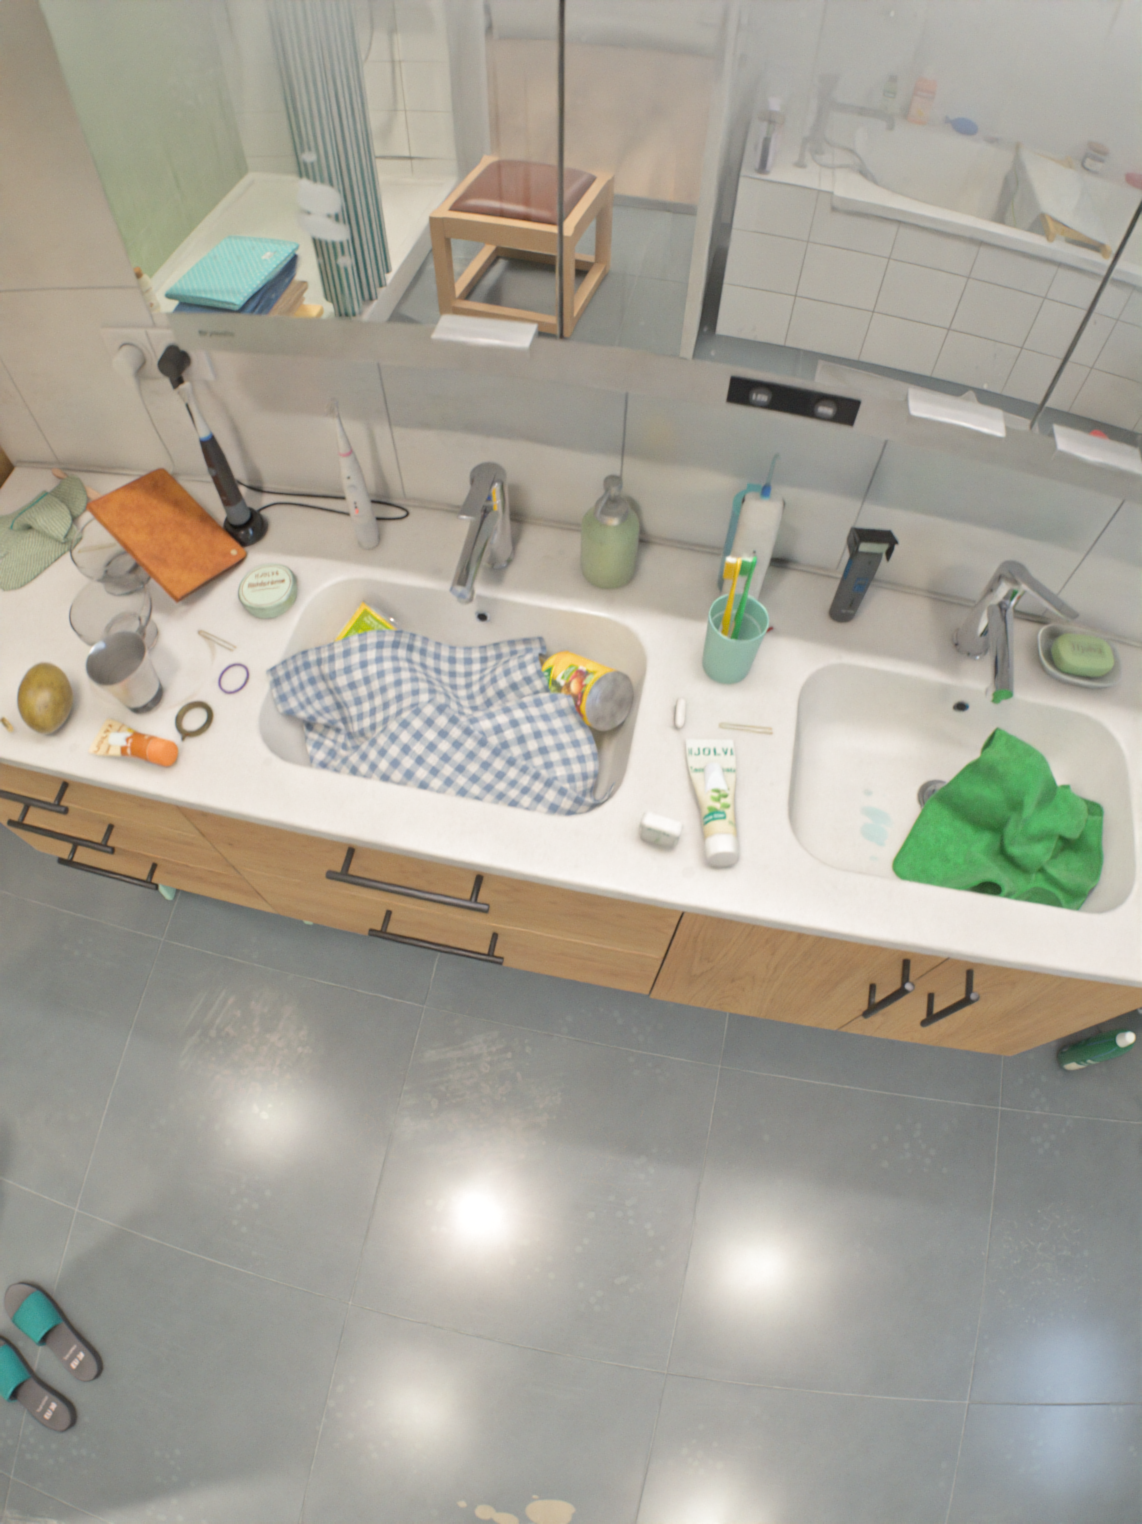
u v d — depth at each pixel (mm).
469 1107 1630
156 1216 1499
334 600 1138
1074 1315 1440
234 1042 1667
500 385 975
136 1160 1546
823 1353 1426
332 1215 1525
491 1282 1481
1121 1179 1563
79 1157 1539
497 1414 1368
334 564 1133
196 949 1752
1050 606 934
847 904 938
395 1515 1269
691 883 945
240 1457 1299
